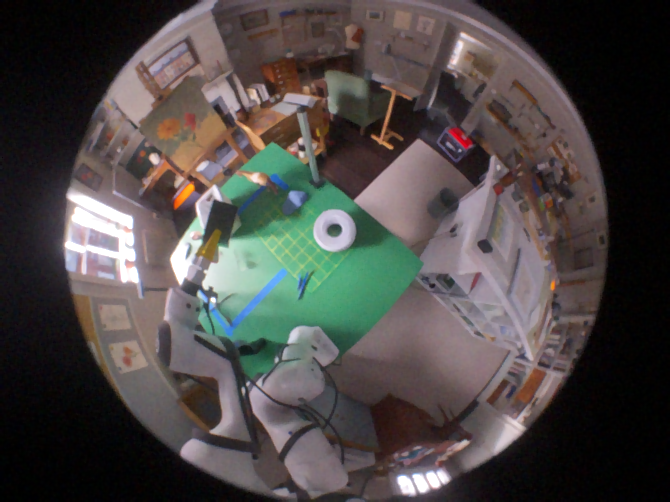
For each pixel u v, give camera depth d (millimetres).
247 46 783
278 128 914
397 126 1871
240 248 647
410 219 1494
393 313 1275
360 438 438
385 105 1448
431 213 1458
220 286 602
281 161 762
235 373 166
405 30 792
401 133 1828
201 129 666
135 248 622
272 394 182
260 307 582
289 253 637
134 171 737
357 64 2191
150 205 1125
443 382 991
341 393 1046
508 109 830
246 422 84
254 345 454
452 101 1408
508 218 500
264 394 174
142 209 920
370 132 1820
